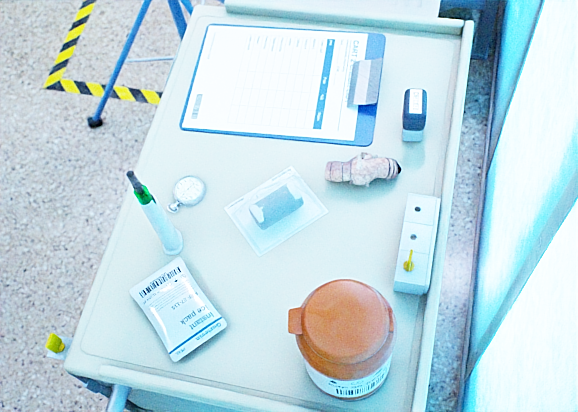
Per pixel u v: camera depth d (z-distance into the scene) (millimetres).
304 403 896
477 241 1824
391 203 1018
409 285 923
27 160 2199
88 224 2064
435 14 1229
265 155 1082
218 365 932
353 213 1017
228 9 1224
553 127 1033
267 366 924
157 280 983
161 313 950
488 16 2032
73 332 1907
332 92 1120
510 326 1137
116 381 943
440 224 968
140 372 917
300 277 979
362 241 995
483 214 1846
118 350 957
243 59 1172
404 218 961
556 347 802
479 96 2127
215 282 990
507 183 1460
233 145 1097
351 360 738
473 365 1535
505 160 1552
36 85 2343
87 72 2345
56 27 2460
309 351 764
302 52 1165
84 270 1993
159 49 2359
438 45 1146
